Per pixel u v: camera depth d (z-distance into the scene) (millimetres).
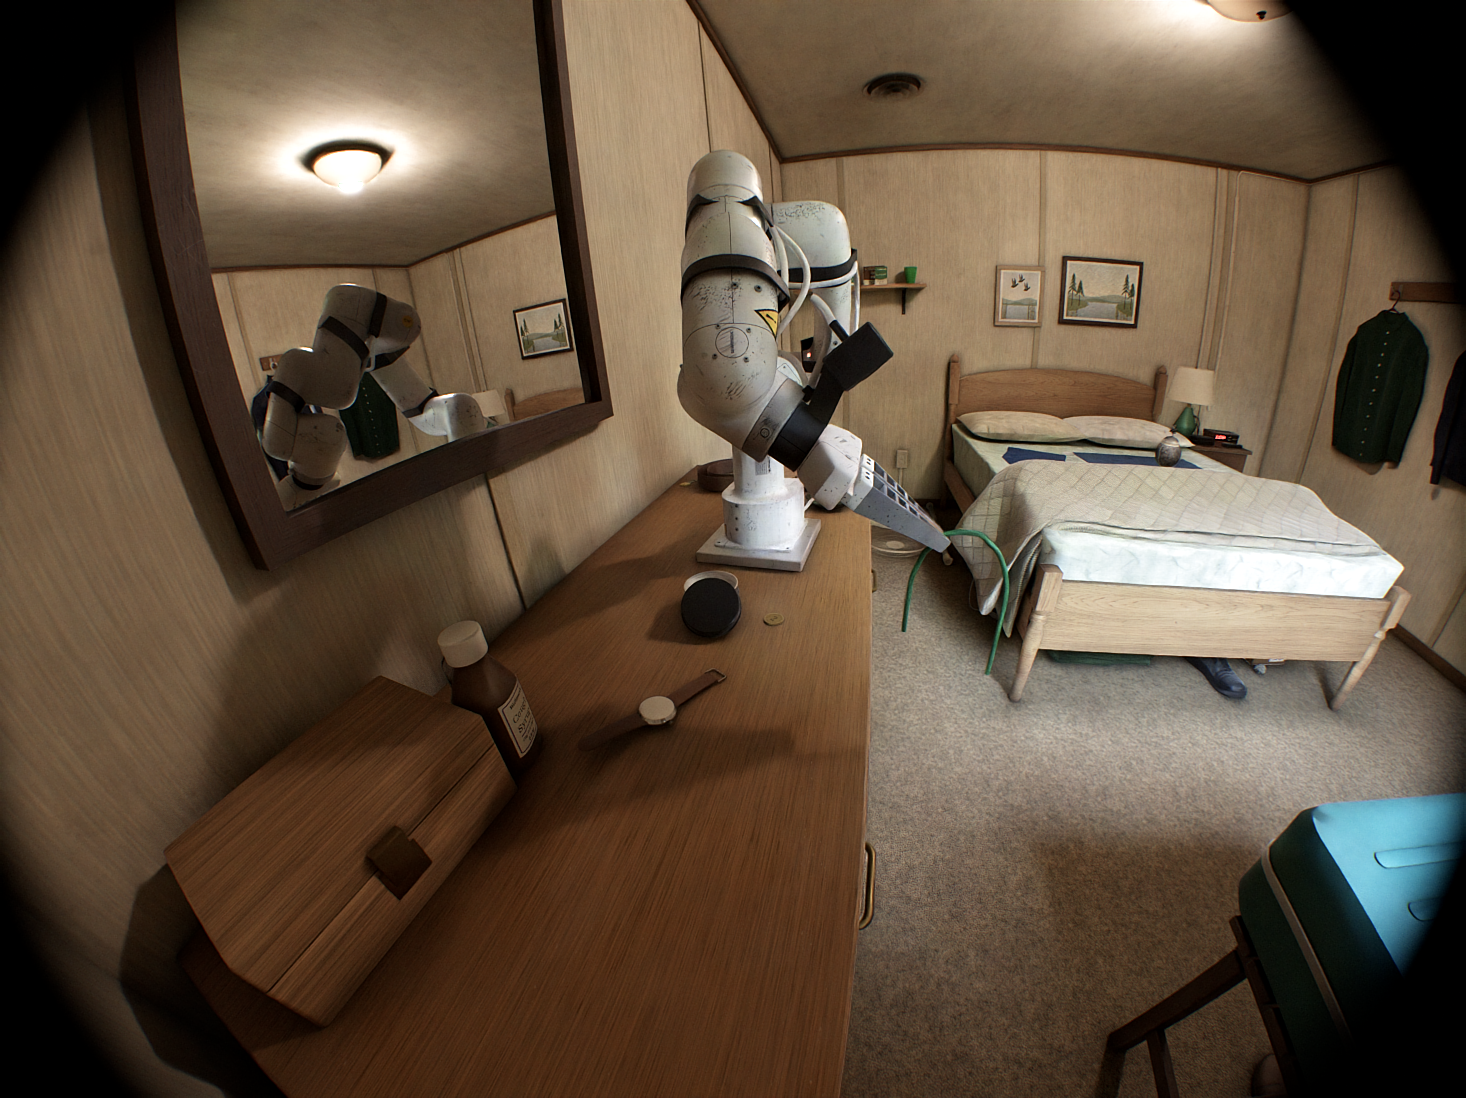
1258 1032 473
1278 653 1066
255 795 248
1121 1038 549
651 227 943
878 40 1195
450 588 520
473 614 557
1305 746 983
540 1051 192
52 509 162
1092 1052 570
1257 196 1586
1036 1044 615
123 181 159
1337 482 1609
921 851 1046
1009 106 1569
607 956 243
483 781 326
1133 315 2169
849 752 375
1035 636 1315
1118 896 824
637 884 287
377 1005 204
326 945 197
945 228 2327
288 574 333
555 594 677
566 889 285
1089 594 1217
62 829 154
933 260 2433
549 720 440
